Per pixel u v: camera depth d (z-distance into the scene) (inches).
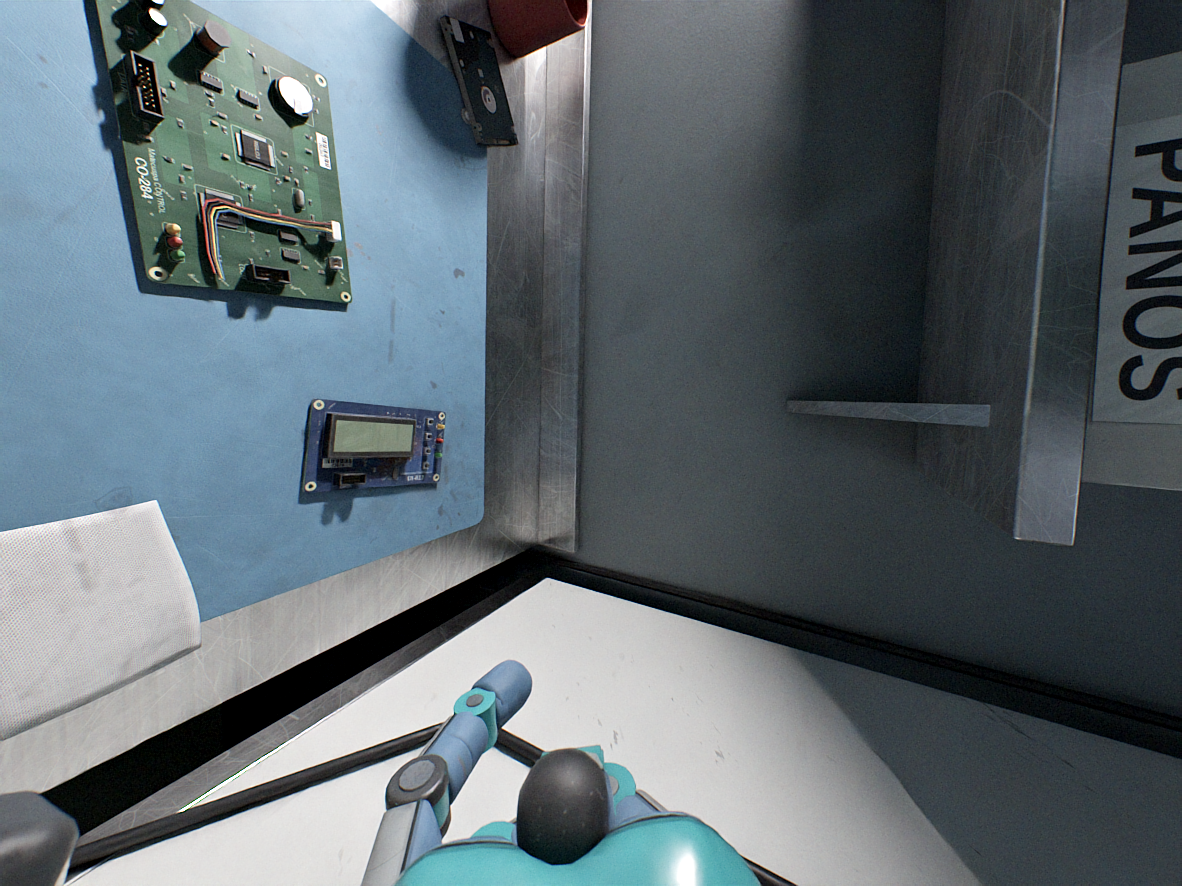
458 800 9.64
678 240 18.44
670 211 18.56
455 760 4.49
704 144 17.73
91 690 8.42
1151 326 7.29
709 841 2.35
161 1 8.39
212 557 10.00
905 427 14.78
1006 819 9.57
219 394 9.95
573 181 20.07
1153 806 9.99
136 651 8.93
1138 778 10.74
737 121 17.06
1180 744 11.99
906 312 14.63
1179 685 11.95
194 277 9.35
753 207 16.90
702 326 18.09
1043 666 13.31
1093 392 7.63
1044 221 6.68
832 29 15.34
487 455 18.30
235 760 10.50
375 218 13.14
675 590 18.92
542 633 16.49
